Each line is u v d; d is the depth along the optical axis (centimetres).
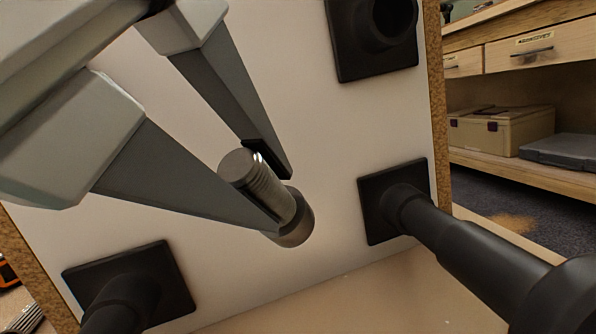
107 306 16.3
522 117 110.0
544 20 81.8
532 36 82.5
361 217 23.3
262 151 9.5
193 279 20.7
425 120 22.5
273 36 17.9
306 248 22.7
